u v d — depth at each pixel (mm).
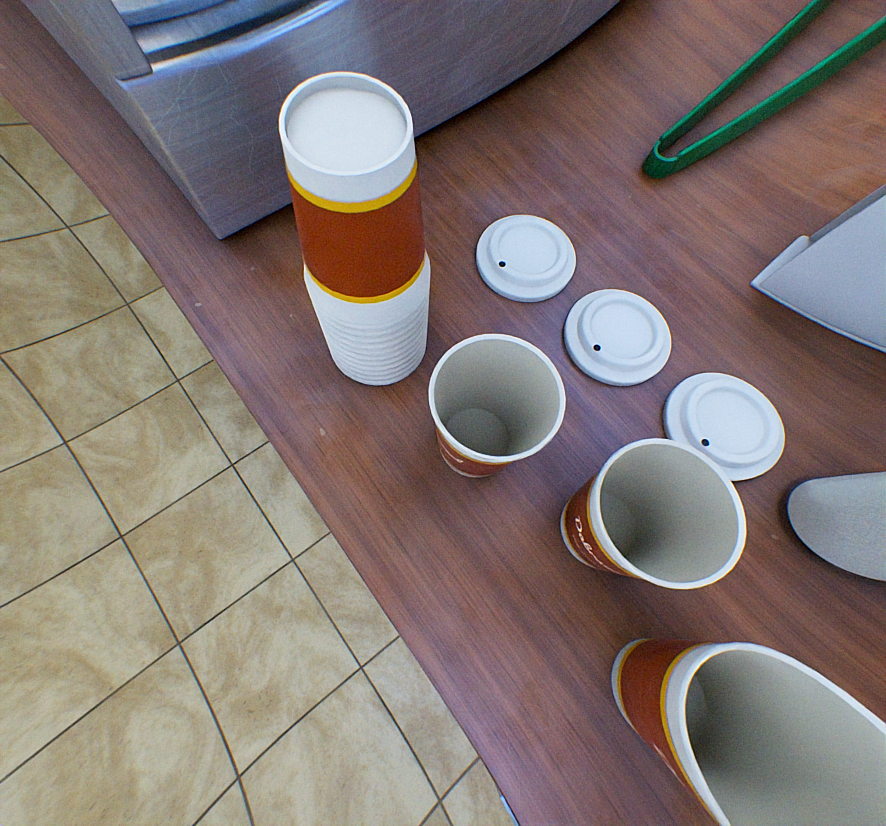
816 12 452
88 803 1014
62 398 1271
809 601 310
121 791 1016
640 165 428
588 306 358
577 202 412
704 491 253
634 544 311
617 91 455
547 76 459
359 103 198
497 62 407
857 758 224
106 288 1386
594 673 289
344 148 190
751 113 415
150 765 1024
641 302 361
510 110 445
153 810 1007
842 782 231
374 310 255
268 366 348
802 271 359
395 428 336
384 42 330
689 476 258
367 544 309
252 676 1071
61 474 1205
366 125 194
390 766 1027
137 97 272
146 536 1162
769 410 335
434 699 1070
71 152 401
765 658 224
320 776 1018
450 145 428
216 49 280
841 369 365
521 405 303
